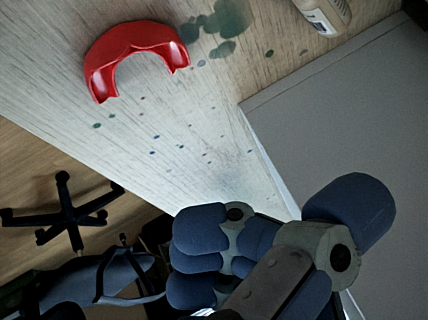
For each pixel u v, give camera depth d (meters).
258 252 0.109
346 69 0.307
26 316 1.531
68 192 1.772
